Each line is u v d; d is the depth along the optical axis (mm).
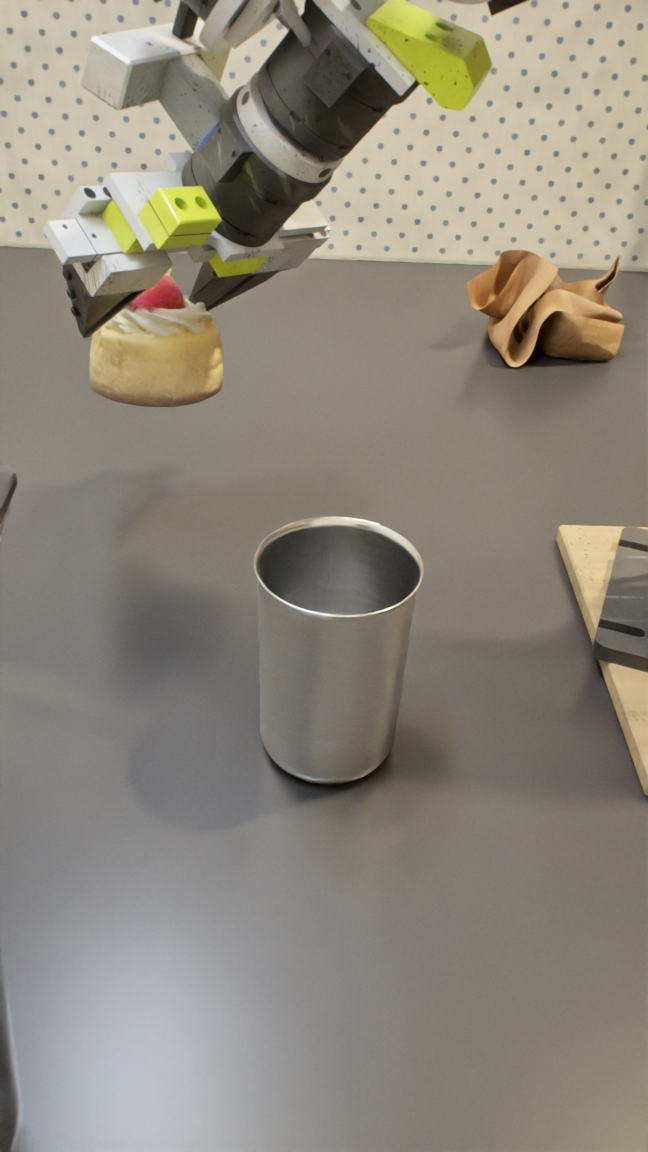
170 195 501
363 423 822
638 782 535
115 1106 393
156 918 458
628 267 1115
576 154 1046
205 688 575
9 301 976
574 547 676
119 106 514
